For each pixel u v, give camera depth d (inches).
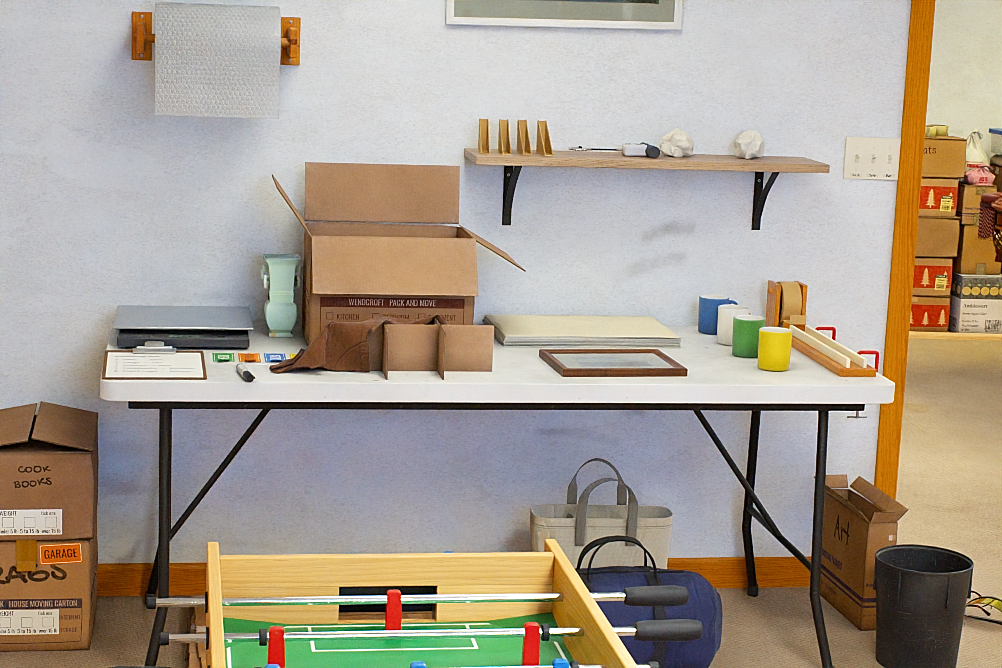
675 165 191.29
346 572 114.15
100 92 189.51
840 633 196.02
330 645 110.87
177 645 184.84
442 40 193.95
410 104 194.63
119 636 186.69
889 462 209.79
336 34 192.14
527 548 205.50
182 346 178.93
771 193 202.48
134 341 178.11
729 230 202.50
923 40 201.49
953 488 256.09
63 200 190.89
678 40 197.83
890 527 195.53
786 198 202.85
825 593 206.54
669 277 202.40
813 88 201.08
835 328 195.70
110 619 191.45
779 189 202.54
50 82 188.57
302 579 113.79
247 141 192.71
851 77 201.52
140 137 190.94
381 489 201.68
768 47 199.49
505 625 115.38
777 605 204.18
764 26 199.00
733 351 186.84
